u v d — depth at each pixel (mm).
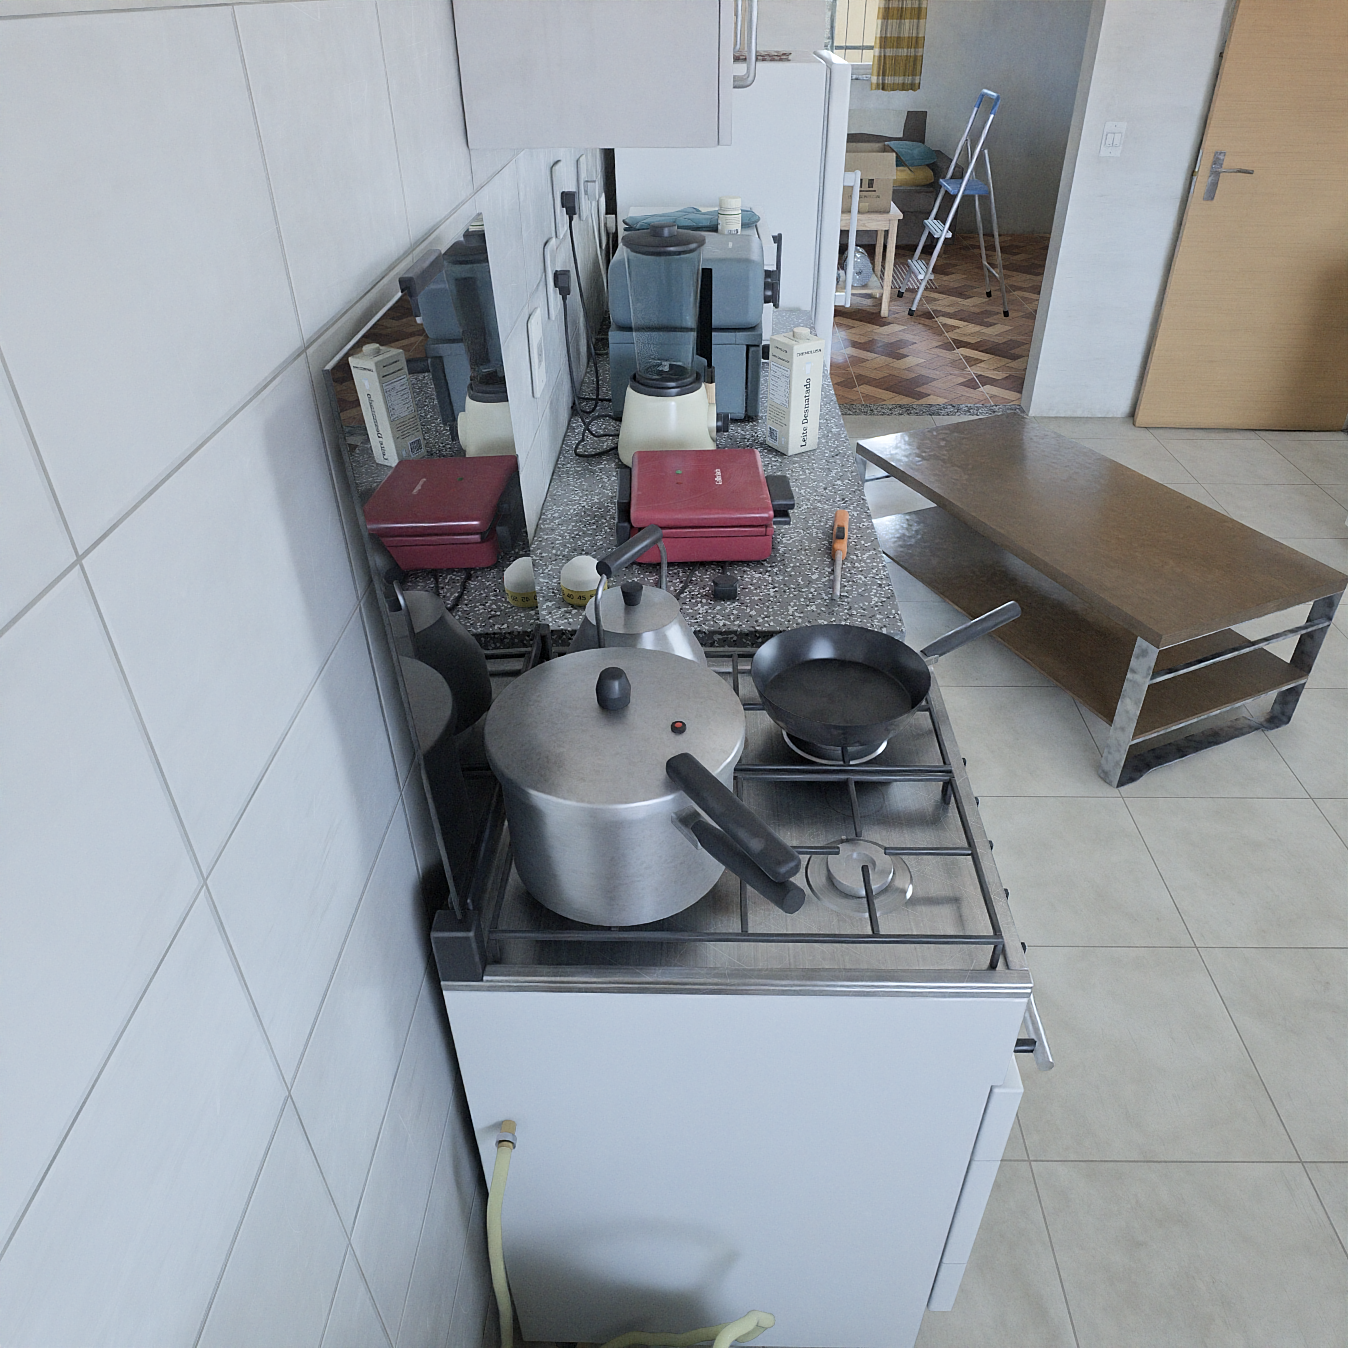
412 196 930
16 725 398
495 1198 1007
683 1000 930
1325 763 2476
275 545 640
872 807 1115
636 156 2531
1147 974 1958
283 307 649
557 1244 1197
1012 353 5174
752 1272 1227
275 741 643
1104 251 4039
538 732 884
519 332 1469
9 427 392
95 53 443
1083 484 2782
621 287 1847
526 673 978
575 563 1399
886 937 913
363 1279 811
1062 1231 1556
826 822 1095
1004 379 4841
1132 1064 1796
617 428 1965
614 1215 1155
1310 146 3666
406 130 908
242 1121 597
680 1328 1320
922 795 1130
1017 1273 1506
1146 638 2190
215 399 560
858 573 1484
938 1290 1244
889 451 2981
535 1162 1094
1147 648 2194
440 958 904
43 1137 414
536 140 1127
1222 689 2460
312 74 690
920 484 2805
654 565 1508
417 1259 966
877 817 1101
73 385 432
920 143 6769
